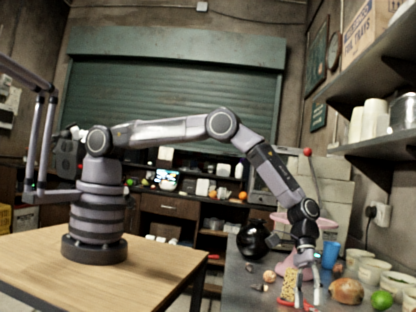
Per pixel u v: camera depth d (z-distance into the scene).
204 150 3.139
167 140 0.732
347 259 1.041
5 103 2.689
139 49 3.154
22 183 2.810
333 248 1.005
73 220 0.756
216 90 3.197
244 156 3.095
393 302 0.715
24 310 1.687
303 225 0.592
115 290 0.606
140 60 3.319
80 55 3.291
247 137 0.667
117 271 0.718
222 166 2.914
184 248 1.034
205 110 3.183
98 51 3.207
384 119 0.785
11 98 2.766
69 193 0.704
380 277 0.775
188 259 0.915
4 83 2.561
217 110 0.683
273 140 3.078
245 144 0.668
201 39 3.085
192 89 3.228
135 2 3.382
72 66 3.398
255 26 3.220
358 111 1.024
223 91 3.189
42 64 3.183
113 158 0.827
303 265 0.562
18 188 2.807
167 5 3.310
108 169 0.780
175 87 3.248
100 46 3.206
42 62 3.176
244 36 3.038
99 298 0.553
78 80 3.378
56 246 0.809
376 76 0.963
